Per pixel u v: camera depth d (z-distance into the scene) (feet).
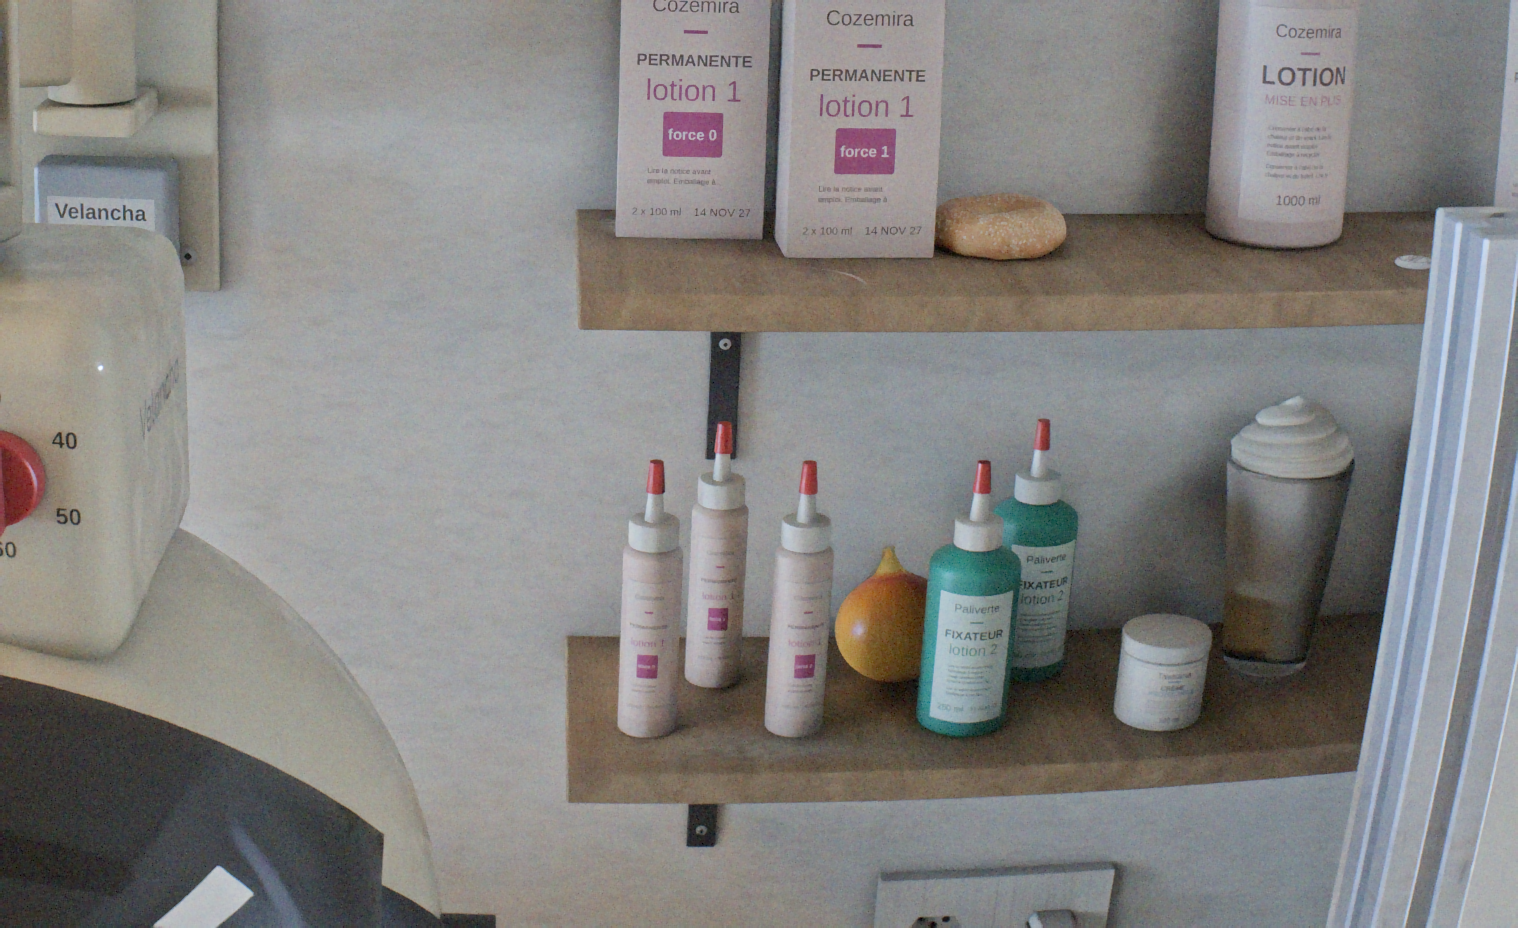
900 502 4.727
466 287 4.665
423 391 4.695
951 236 4.258
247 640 2.689
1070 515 4.479
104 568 2.463
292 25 4.595
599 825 4.832
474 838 4.837
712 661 4.472
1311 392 4.697
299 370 4.690
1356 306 3.964
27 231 2.849
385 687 4.787
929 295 3.964
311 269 4.662
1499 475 2.307
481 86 4.610
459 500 4.727
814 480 4.212
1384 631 2.446
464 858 4.845
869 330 3.969
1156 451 4.713
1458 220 2.327
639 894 4.857
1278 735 4.153
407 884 2.666
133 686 2.492
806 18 4.173
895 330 3.969
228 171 4.635
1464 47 4.596
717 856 4.843
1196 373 4.690
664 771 4.096
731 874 4.850
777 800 4.093
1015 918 4.824
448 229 4.649
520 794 4.822
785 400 4.697
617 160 4.630
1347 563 4.752
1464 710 2.345
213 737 2.504
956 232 4.249
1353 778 4.827
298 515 4.733
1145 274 4.108
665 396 4.696
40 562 2.448
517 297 4.668
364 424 4.706
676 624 4.233
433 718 4.796
